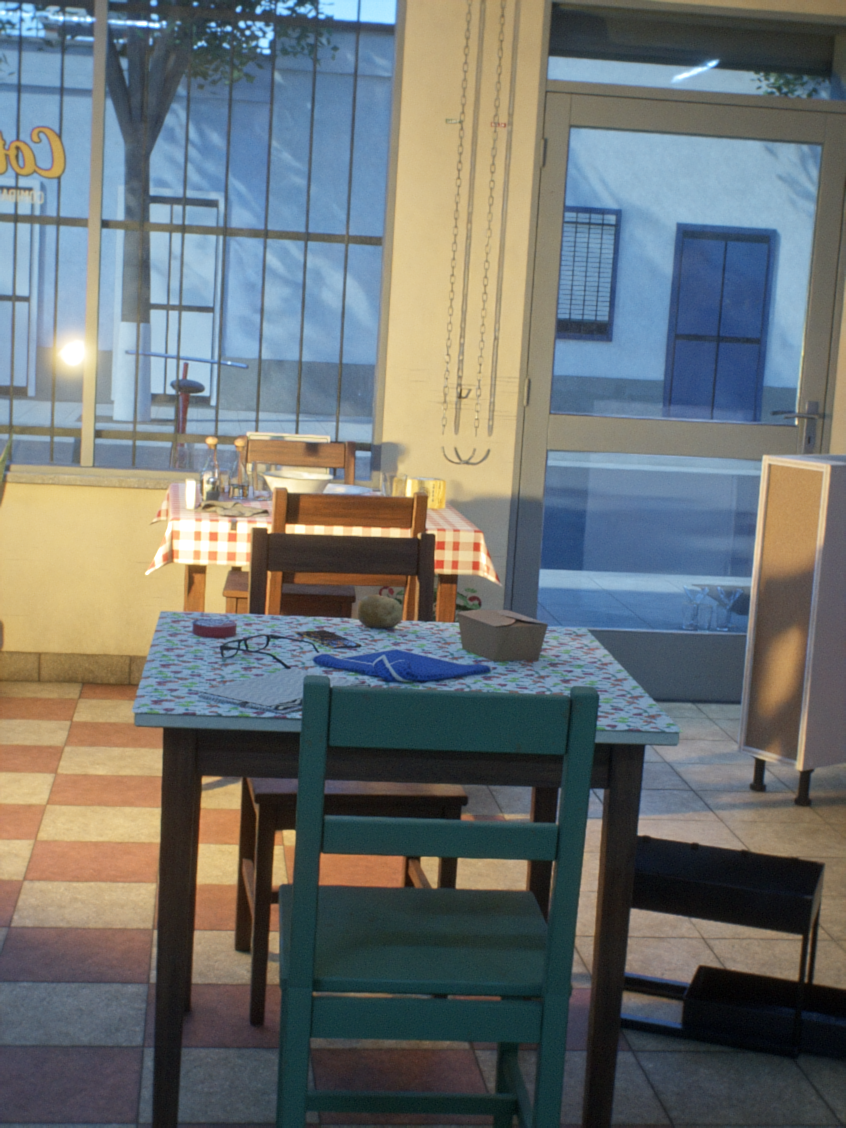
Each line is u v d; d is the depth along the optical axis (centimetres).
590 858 452.7
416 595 376.0
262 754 269.7
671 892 341.8
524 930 268.2
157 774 505.0
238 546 472.8
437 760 272.2
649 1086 323.3
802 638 504.6
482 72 595.2
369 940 260.3
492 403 612.8
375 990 246.2
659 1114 312.4
